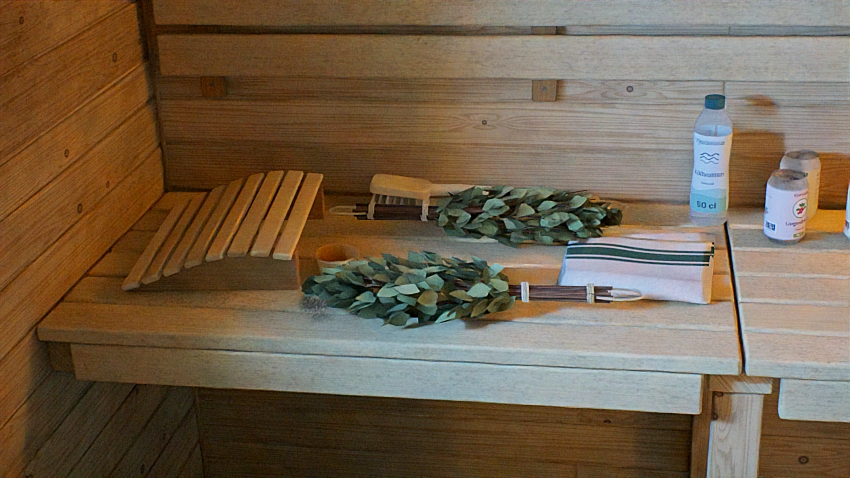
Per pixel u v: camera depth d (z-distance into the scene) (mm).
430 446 2535
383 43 2164
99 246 2103
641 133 2193
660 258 1989
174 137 2353
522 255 2042
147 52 2279
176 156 2369
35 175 1871
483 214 2069
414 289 1785
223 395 2572
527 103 2209
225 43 2214
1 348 1788
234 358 1836
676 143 2189
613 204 2232
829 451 2382
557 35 2113
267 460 2619
